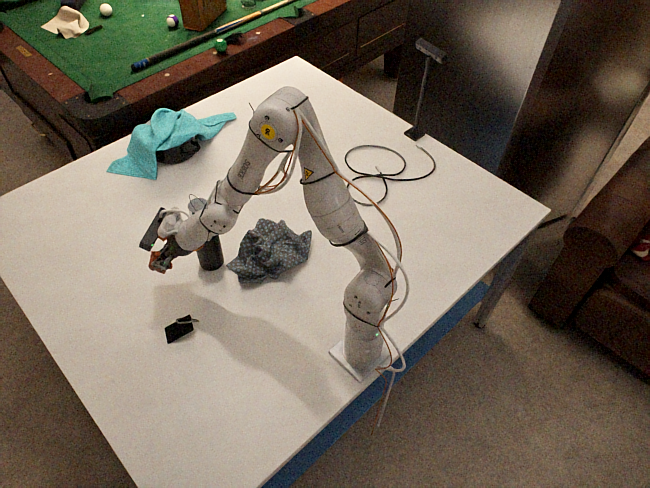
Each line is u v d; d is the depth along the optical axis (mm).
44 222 1613
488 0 1784
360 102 2059
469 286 1483
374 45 2928
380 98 3369
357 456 1894
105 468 1849
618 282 1917
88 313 1401
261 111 875
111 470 1845
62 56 2230
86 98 1991
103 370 1293
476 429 1966
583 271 1939
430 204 1695
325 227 995
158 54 2199
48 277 1476
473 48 1937
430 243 1586
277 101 877
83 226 1605
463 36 1968
